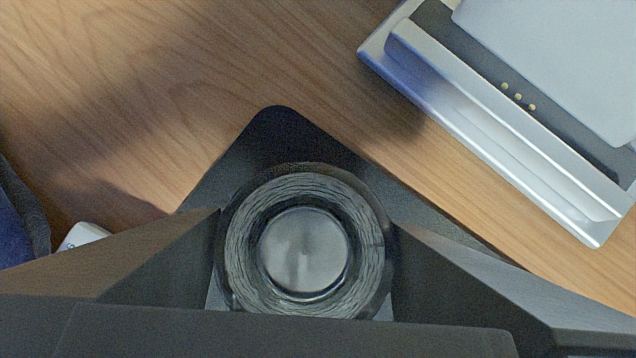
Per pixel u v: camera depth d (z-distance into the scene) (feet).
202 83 0.733
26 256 0.593
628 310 0.683
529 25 0.626
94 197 0.695
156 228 0.339
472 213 0.704
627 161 0.664
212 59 0.741
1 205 0.625
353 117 0.728
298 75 0.739
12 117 0.715
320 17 0.759
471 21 0.675
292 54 0.745
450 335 0.167
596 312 0.219
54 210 0.690
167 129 0.717
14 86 0.724
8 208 0.628
